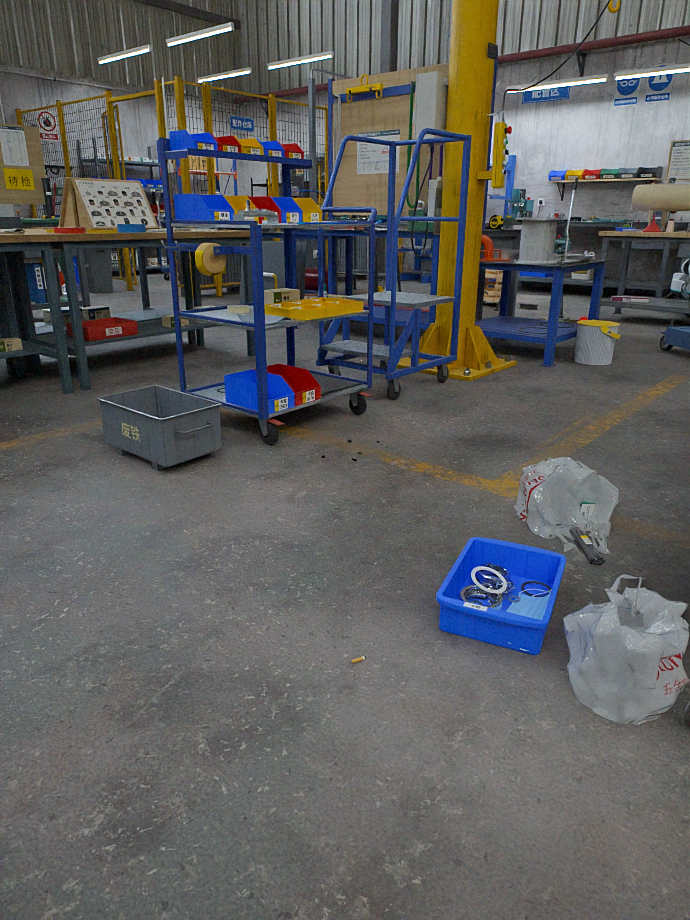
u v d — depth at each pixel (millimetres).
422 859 951
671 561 1781
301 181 10748
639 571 1729
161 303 6886
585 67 7638
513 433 2826
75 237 3206
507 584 1578
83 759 1121
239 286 7789
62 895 897
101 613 1531
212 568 1729
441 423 2955
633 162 7578
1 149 5343
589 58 7586
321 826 1001
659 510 2091
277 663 1364
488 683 1310
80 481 2286
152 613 1532
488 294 6760
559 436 2791
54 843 971
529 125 8230
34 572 1704
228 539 1885
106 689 1286
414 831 994
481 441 2722
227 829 995
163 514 2039
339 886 911
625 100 7459
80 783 1073
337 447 2640
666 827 1003
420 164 4827
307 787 1069
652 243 7060
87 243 3290
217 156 2538
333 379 3110
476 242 3756
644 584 1668
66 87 9032
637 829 1000
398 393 3333
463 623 1440
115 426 2480
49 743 1154
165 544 1854
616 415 3094
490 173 3549
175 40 7830
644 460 2522
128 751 1138
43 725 1195
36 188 5622
